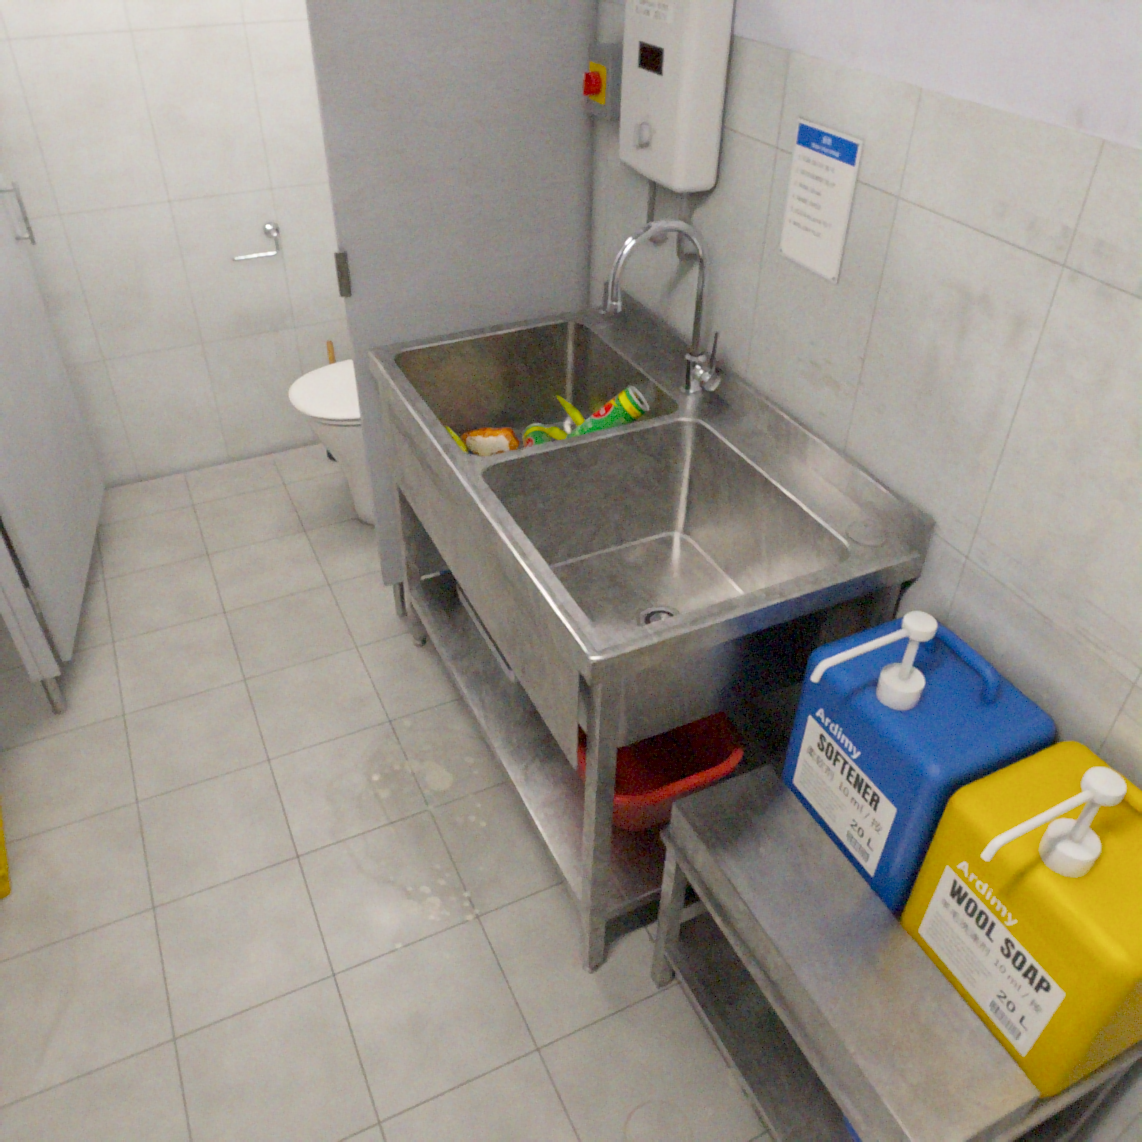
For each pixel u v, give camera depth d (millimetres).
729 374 1864
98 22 2456
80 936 1886
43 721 2343
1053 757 1252
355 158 1939
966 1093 1157
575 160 2149
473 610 2390
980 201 1240
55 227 2679
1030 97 1138
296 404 2723
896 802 1313
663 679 1457
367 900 1963
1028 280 1205
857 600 1701
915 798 1275
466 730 2342
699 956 1711
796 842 1451
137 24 2496
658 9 1618
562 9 1950
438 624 2352
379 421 2305
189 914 1930
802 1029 1300
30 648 2233
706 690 1528
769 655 1549
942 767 1242
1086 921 1064
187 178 2760
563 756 2020
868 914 1354
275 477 3249
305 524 3030
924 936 1333
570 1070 1695
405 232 2072
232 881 1993
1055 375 1206
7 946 1865
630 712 1471
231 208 2859
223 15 2571
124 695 2419
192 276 2919
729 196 1734
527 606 1511
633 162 1826
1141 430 1117
